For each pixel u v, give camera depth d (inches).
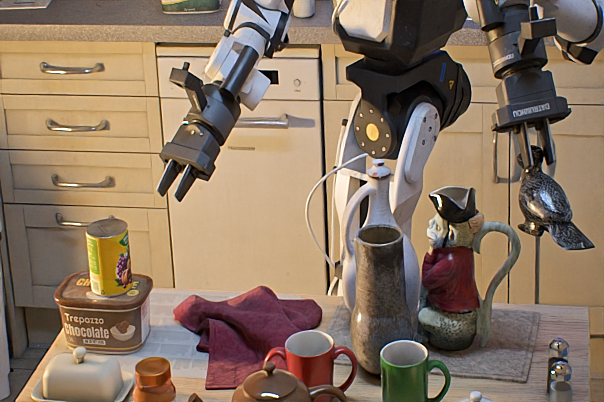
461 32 137.52
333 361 89.86
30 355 162.41
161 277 154.78
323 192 147.46
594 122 139.62
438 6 104.42
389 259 90.01
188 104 146.68
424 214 146.71
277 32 113.99
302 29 140.49
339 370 94.53
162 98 147.12
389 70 106.51
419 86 109.88
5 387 154.12
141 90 147.68
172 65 145.37
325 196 148.76
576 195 142.87
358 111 108.64
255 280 152.17
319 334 91.19
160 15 146.43
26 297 158.93
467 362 94.26
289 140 145.90
